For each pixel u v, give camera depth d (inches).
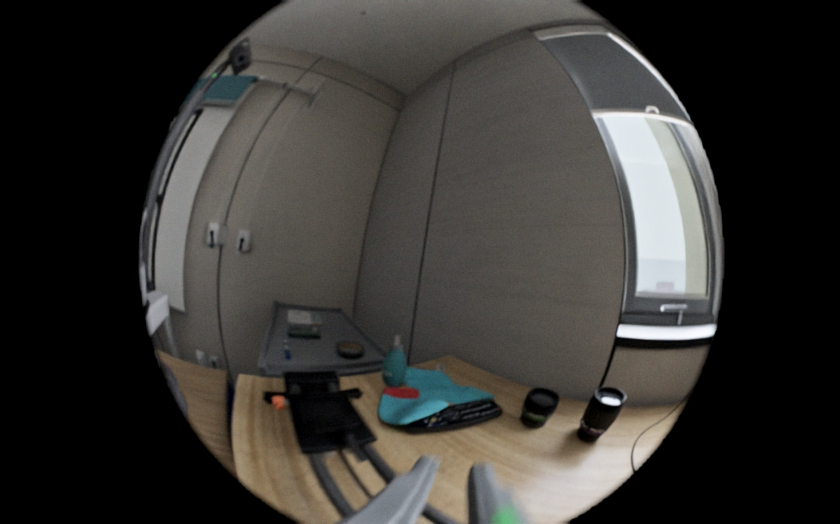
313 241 40.66
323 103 35.91
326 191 41.97
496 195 21.44
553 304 14.66
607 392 5.85
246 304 27.59
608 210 11.29
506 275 19.05
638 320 10.72
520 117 19.33
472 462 5.49
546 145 16.56
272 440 3.19
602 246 11.70
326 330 28.20
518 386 14.08
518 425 8.40
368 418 8.45
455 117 30.05
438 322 25.16
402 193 38.87
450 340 23.02
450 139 29.95
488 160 22.99
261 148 26.83
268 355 13.88
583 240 13.24
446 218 27.43
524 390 13.21
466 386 14.04
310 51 24.07
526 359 15.32
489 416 9.07
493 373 17.55
